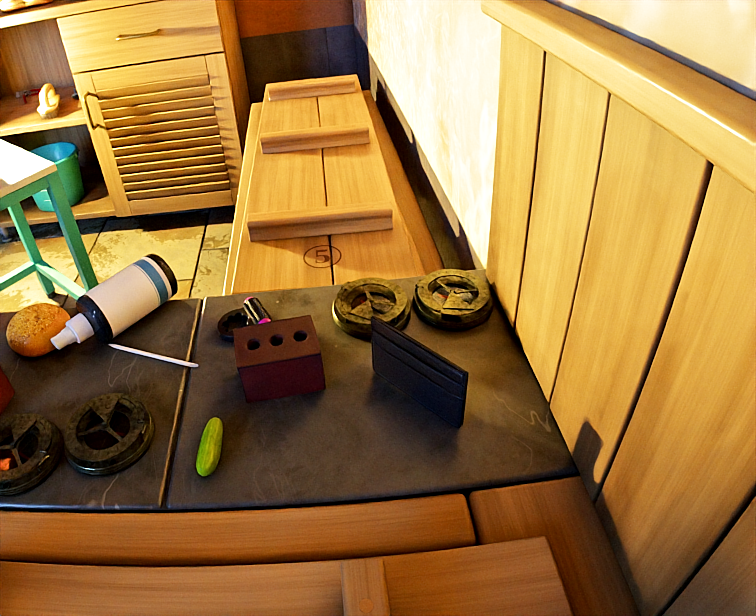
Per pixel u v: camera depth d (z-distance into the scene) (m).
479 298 0.546
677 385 0.254
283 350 0.477
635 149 0.280
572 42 0.303
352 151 1.015
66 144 1.877
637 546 0.291
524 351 0.490
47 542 0.388
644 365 0.286
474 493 0.385
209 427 0.453
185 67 1.500
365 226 0.778
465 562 0.328
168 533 0.388
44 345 0.568
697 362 0.237
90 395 0.521
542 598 0.298
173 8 1.419
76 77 1.515
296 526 0.383
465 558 0.331
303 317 0.510
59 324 0.586
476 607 0.302
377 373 0.501
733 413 0.210
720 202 0.215
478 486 0.391
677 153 0.242
